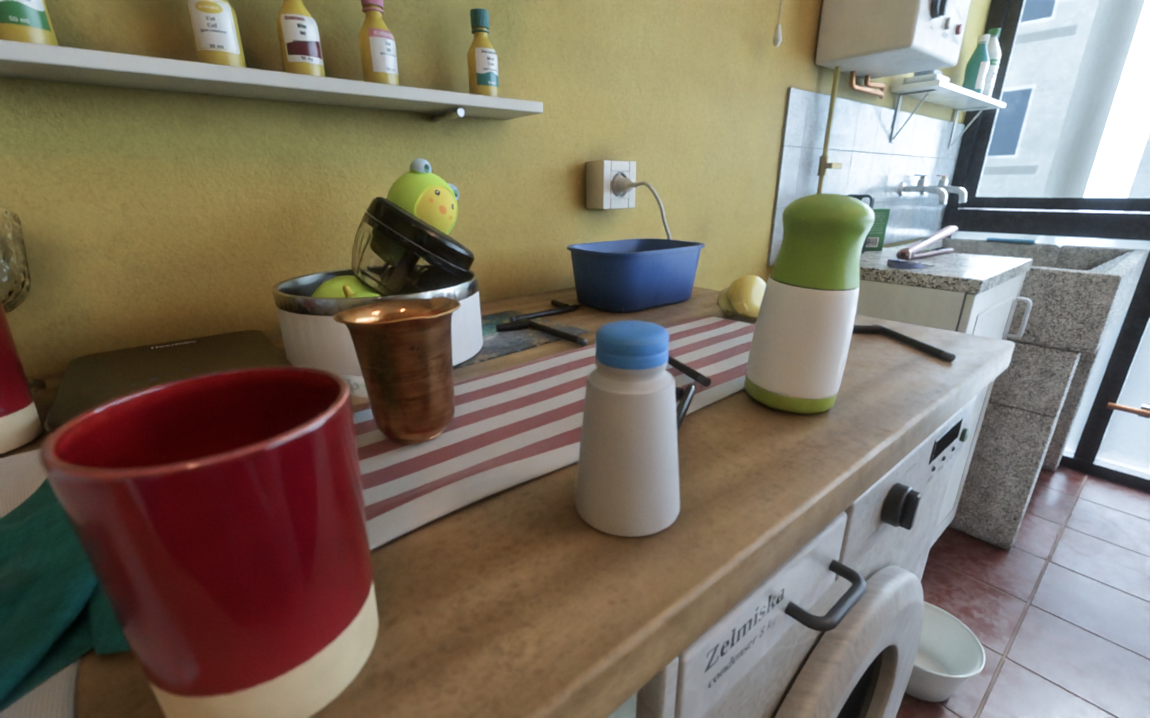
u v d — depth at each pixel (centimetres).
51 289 50.7
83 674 19.6
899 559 60.6
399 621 21.9
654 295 76.0
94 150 50.2
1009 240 195.0
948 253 142.2
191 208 56.1
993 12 190.0
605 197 87.6
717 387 46.3
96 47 48.5
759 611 34.1
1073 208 186.2
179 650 15.2
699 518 28.5
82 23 47.6
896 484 48.1
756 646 35.4
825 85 131.8
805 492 30.8
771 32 112.4
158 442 18.8
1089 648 122.7
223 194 57.6
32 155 47.7
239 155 57.6
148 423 18.5
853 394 45.1
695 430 38.7
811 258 37.3
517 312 74.9
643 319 70.9
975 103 178.3
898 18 110.1
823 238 36.4
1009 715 107.5
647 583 23.9
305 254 64.5
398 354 32.6
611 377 25.6
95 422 16.7
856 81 141.4
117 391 42.4
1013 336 133.9
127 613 14.9
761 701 41.0
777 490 31.0
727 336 61.7
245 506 14.4
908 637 60.8
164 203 54.6
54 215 49.6
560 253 90.5
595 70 85.4
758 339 41.7
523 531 27.5
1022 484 148.5
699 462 34.2
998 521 155.2
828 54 122.2
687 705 30.4
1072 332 133.0
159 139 53.0
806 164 134.2
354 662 19.2
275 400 20.9
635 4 87.1
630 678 21.4
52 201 49.2
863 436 37.6
